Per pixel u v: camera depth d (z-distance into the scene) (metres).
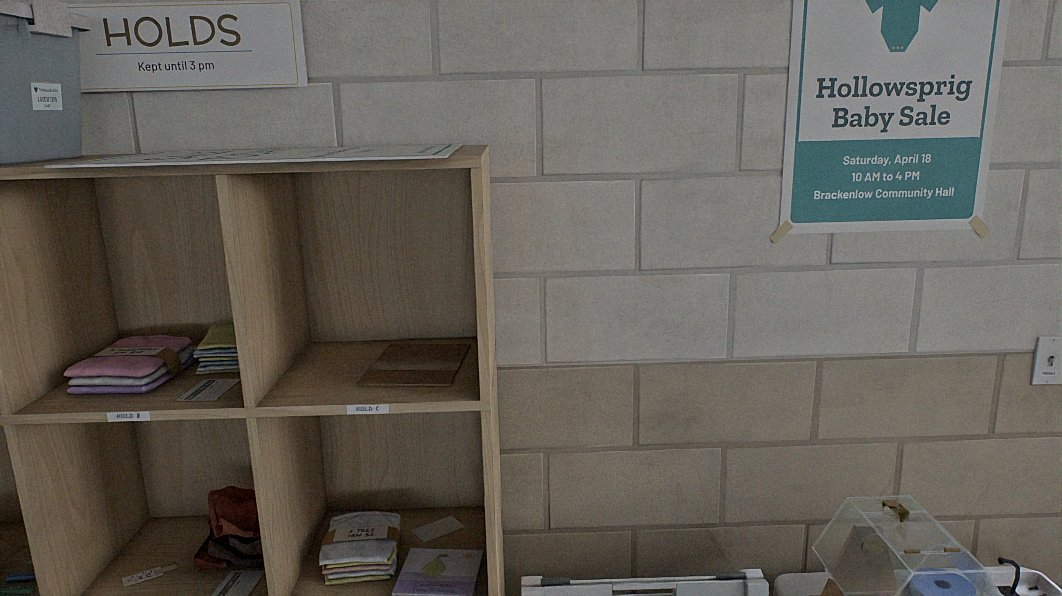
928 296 1.653
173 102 1.517
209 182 1.530
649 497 1.762
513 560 1.797
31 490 1.303
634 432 1.721
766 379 1.694
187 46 1.469
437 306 1.605
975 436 1.742
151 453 1.677
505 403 1.695
